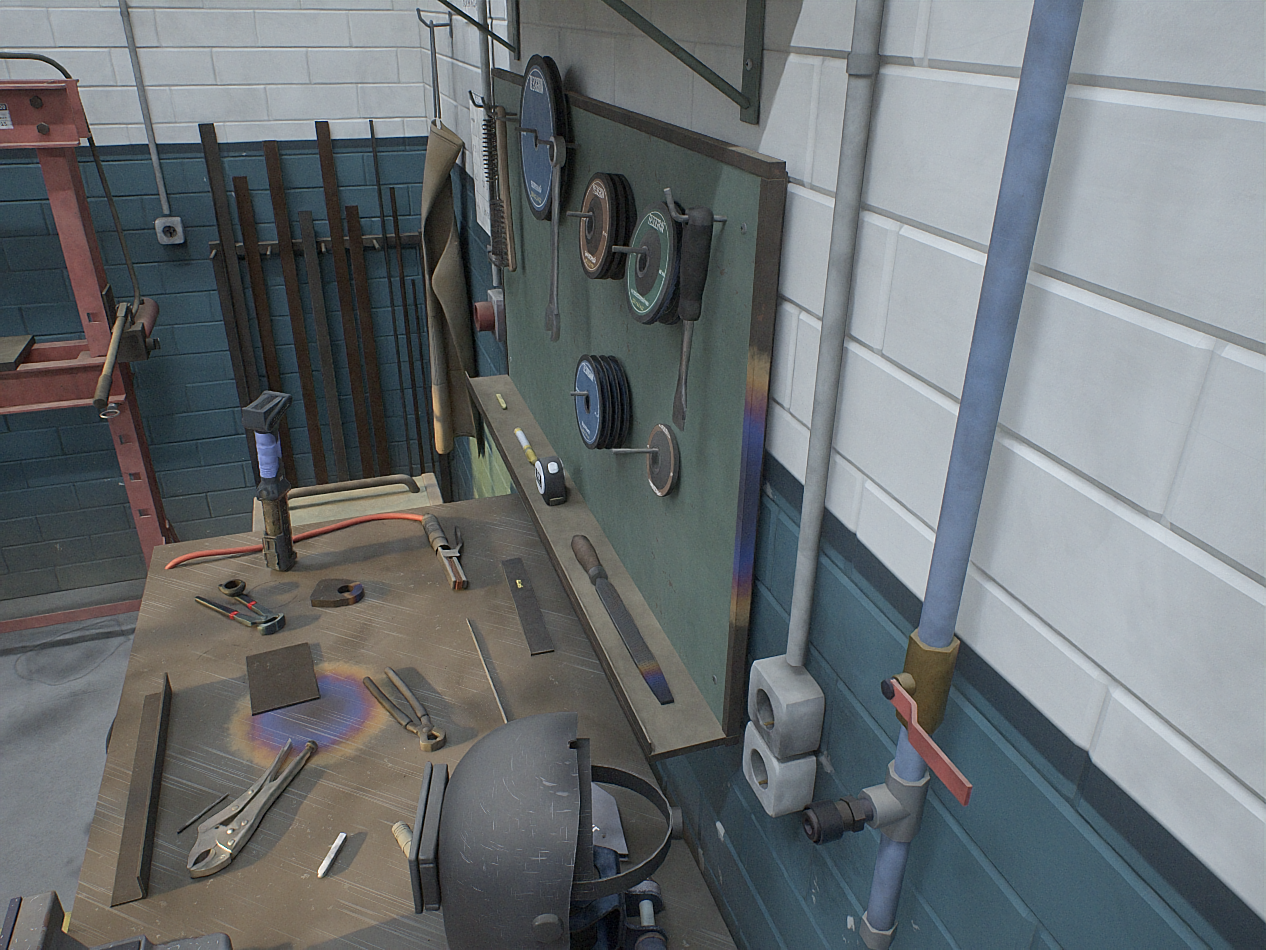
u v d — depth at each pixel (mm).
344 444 3131
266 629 1587
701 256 834
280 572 1770
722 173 836
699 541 1020
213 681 1486
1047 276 524
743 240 813
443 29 2370
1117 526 496
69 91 2343
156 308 2784
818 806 648
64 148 2322
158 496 2850
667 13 981
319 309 2948
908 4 602
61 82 2330
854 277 706
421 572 1776
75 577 3166
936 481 644
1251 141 398
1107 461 496
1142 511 482
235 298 2889
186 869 1166
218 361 3016
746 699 1032
